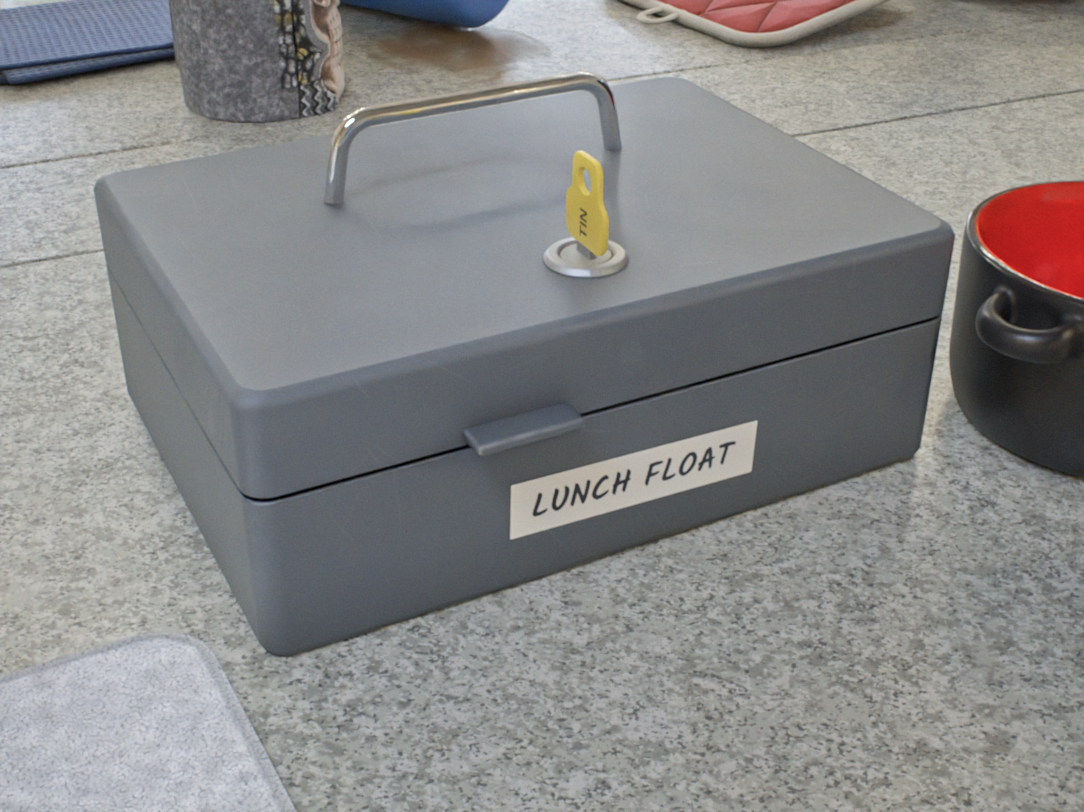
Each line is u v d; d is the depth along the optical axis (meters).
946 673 0.424
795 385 0.472
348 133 0.479
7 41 0.918
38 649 0.432
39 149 0.781
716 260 0.453
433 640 0.436
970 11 1.012
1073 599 0.453
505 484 0.434
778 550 0.475
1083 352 0.479
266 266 0.448
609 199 0.493
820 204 0.491
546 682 0.420
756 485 0.486
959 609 0.449
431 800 0.381
